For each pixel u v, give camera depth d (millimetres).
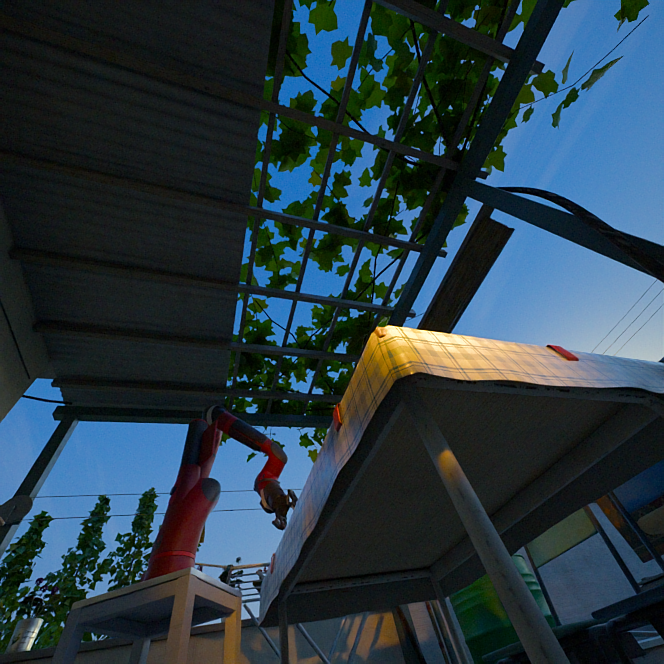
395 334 455
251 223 2329
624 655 701
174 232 2180
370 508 819
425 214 2384
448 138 2230
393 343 439
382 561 1108
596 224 1226
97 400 3000
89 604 790
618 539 3411
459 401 591
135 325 2577
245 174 2043
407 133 2148
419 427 417
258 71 1745
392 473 721
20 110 1678
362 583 1148
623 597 2897
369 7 1645
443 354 444
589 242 1288
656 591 627
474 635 1807
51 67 1596
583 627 818
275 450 1382
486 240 1993
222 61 1700
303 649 2053
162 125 1820
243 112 1840
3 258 1976
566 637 853
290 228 2417
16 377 2235
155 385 2948
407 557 1128
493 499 922
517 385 552
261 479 1329
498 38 1812
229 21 1606
